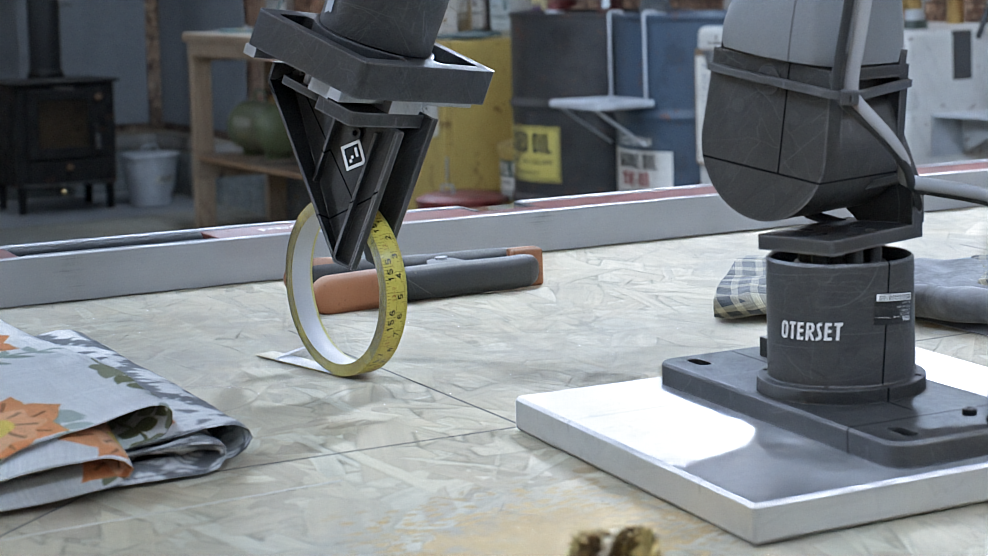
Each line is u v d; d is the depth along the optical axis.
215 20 9.873
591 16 5.858
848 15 0.748
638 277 1.255
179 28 10.285
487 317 1.119
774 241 0.782
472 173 6.721
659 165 5.451
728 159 0.794
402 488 0.752
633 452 0.743
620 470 0.752
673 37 5.400
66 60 10.250
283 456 0.804
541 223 1.371
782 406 0.771
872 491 0.689
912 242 1.394
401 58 0.920
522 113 6.011
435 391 0.924
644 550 0.538
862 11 0.747
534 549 0.668
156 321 1.123
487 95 6.740
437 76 0.930
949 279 1.086
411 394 0.918
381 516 0.713
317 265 1.206
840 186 0.783
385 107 0.916
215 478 0.771
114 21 10.392
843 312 0.770
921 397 0.780
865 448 0.721
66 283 1.194
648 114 5.453
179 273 1.232
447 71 0.935
